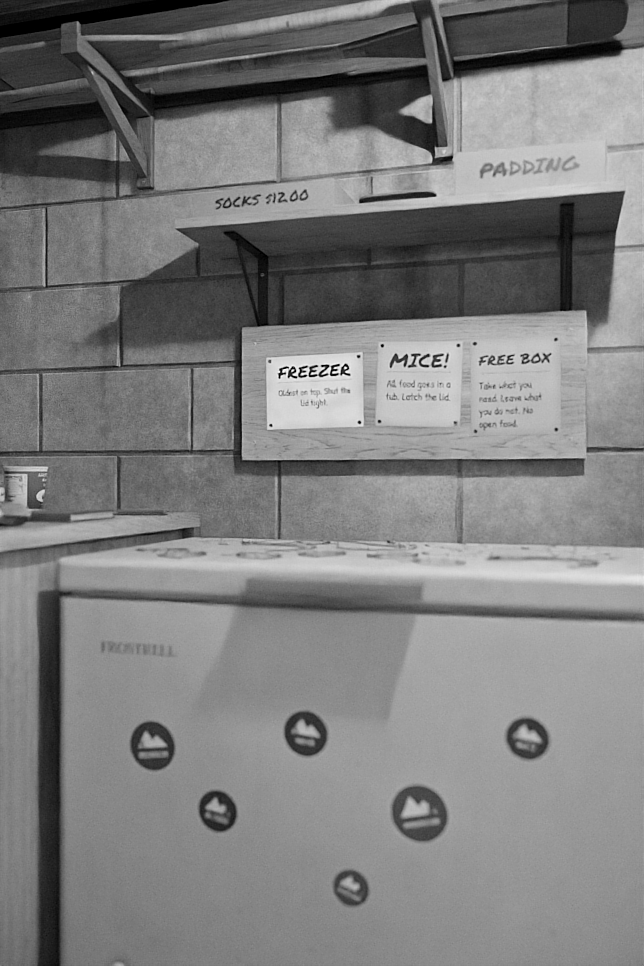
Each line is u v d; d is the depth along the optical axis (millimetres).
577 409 1704
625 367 1710
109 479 2026
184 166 1970
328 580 1208
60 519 1508
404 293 1832
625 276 1711
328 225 1678
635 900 1131
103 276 2028
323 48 1757
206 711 1298
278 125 1915
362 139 1857
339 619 1241
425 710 1207
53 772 1442
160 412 1989
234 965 1287
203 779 1300
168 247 1983
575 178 1521
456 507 1805
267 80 1913
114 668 1341
